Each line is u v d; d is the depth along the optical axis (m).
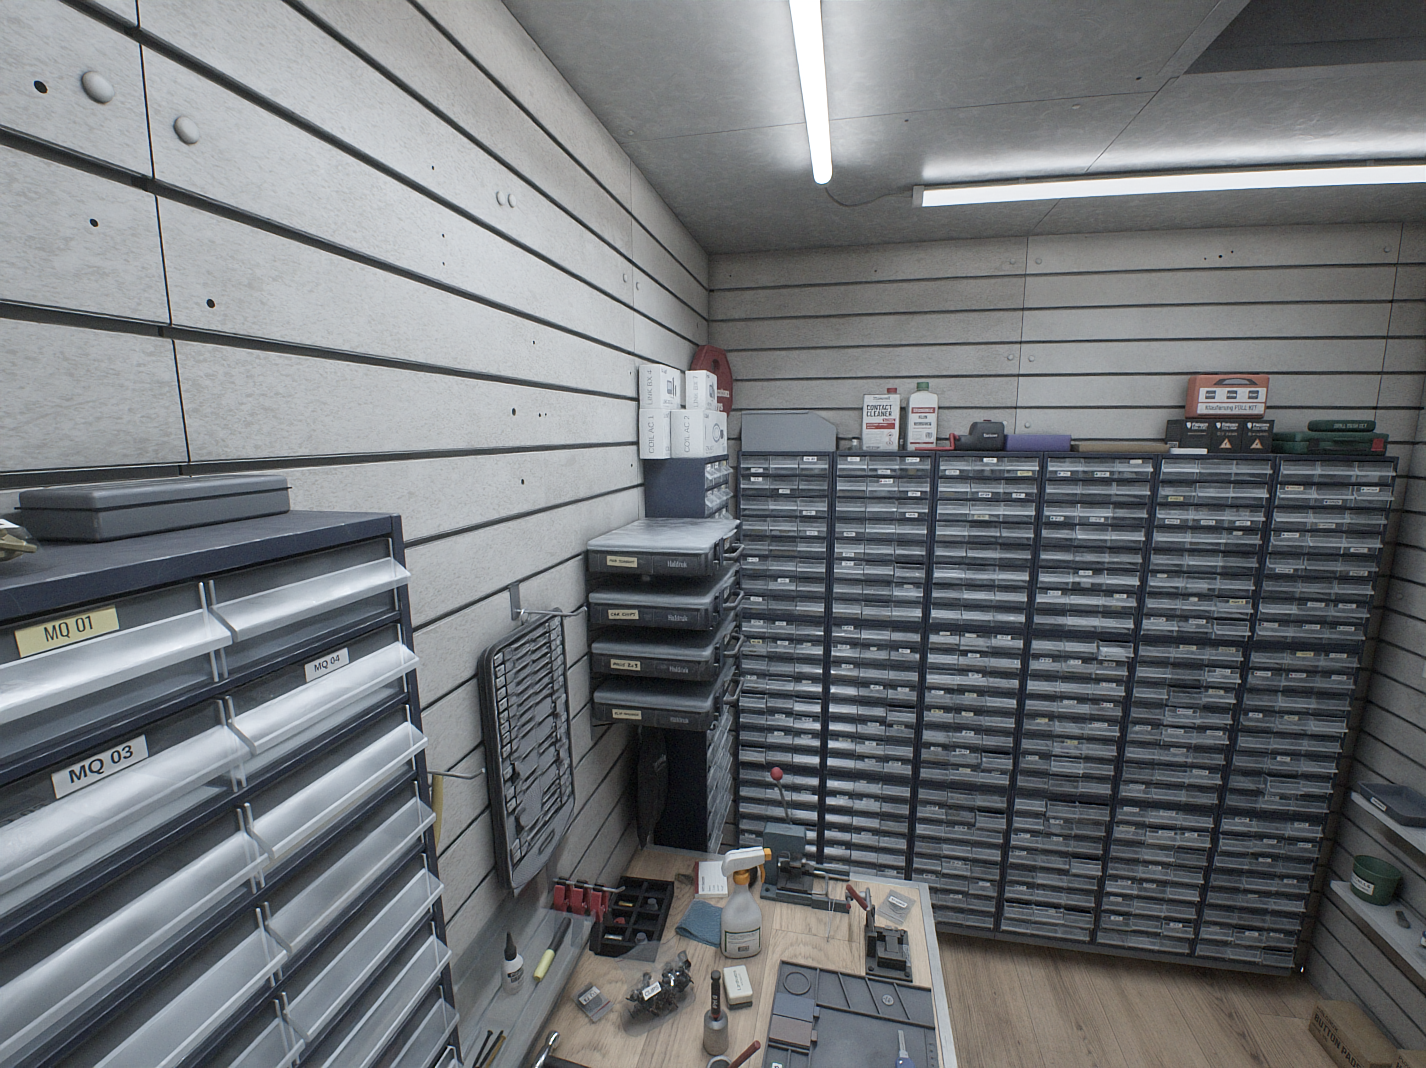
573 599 1.104
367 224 0.600
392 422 0.647
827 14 0.836
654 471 1.457
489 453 0.846
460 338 0.756
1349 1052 1.630
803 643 2.032
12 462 0.341
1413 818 1.514
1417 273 1.604
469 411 0.780
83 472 0.384
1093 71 0.960
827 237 1.835
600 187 1.155
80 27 0.358
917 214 1.634
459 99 0.730
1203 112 1.074
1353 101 1.012
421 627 0.719
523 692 0.900
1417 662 1.640
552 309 0.987
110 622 0.274
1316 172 1.254
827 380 2.011
